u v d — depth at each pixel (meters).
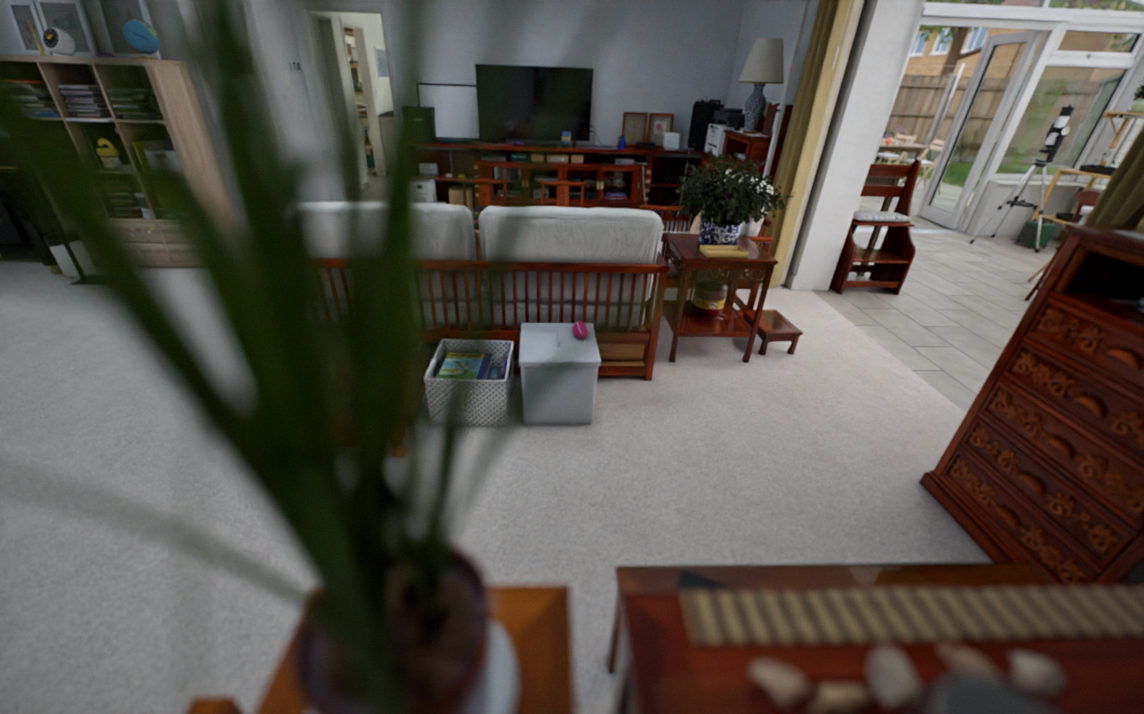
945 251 4.983
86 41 3.383
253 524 1.713
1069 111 4.571
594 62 5.112
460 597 0.474
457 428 0.340
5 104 0.119
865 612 0.586
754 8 4.664
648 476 1.984
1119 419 1.324
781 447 2.171
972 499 1.769
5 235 3.755
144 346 0.185
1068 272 1.451
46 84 3.334
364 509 0.341
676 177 5.478
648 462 2.058
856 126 3.278
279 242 0.252
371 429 0.319
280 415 0.258
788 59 3.996
